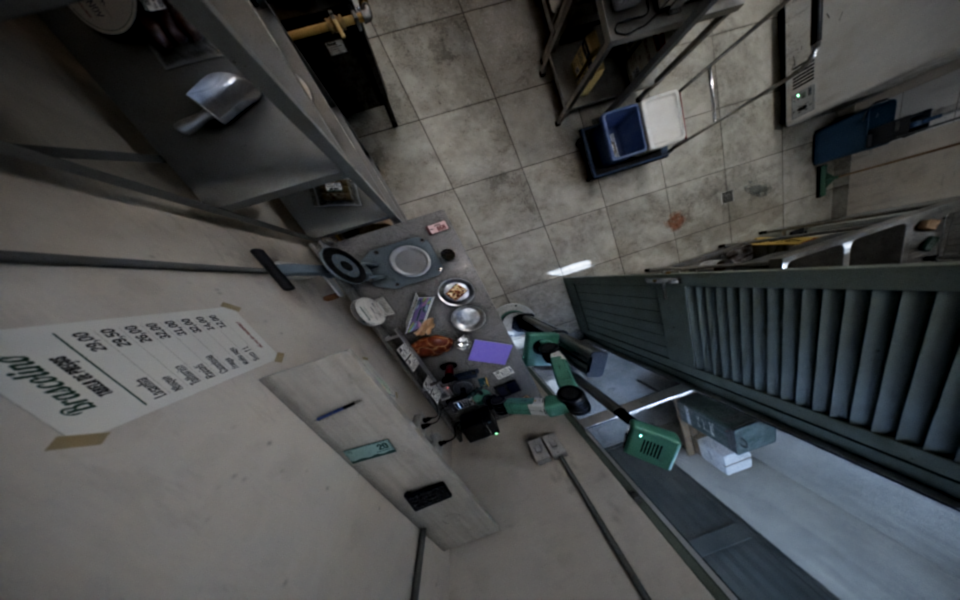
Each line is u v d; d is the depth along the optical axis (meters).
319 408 0.491
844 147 1.779
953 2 1.122
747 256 1.925
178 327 0.379
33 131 0.342
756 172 1.919
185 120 0.413
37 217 0.302
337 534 0.440
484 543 0.718
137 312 0.343
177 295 0.403
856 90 1.445
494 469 0.971
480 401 0.897
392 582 0.493
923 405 0.537
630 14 1.010
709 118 1.737
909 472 0.621
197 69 0.419
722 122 1.758
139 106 0.423
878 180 1.850
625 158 1.462
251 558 0.319
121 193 0.405
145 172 0.464
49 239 0.301
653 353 1.329
